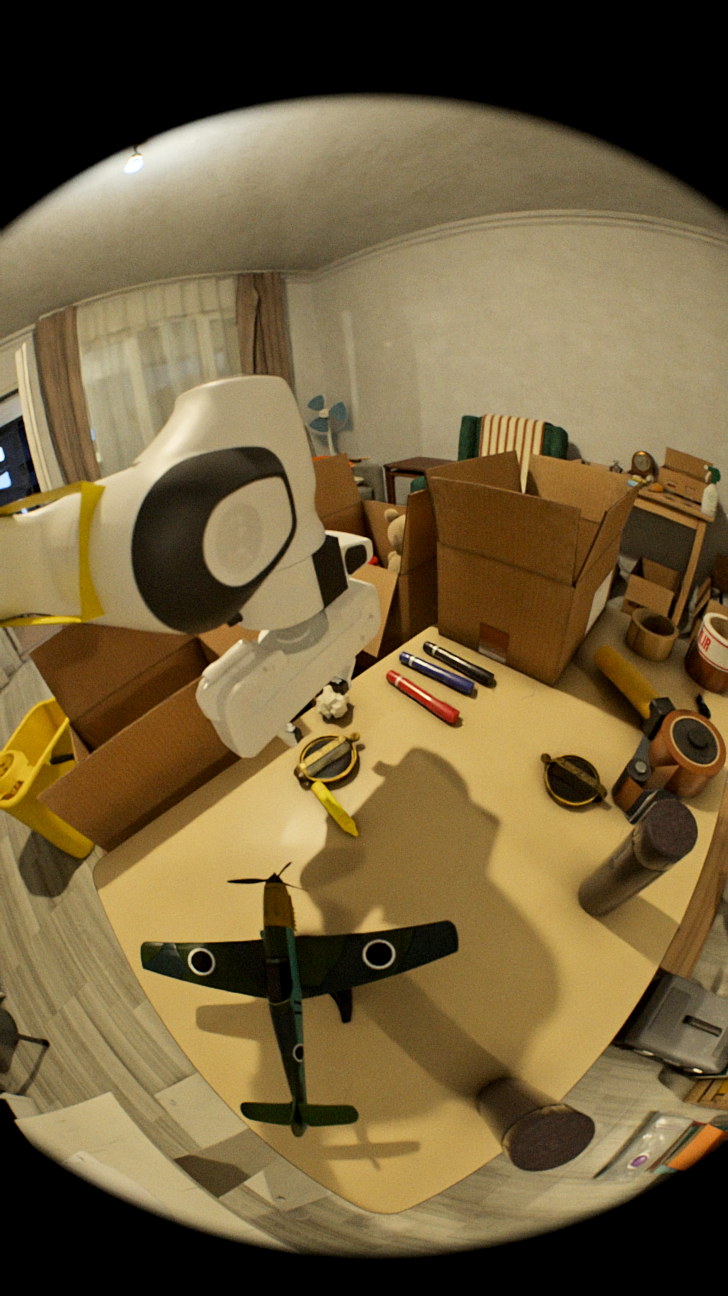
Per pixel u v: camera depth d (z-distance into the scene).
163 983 0.254
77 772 0.332
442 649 0.581
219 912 0.324
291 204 0.789
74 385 1.413
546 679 0.520
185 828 0.402
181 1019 0.226
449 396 2.296
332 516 0.936
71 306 0.954
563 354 1.532
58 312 0.923
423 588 0.695
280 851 0.379
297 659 0.313
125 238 0.567
